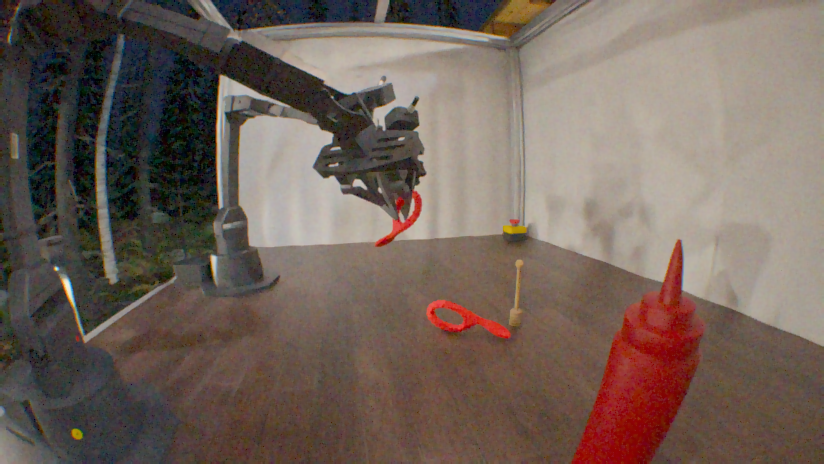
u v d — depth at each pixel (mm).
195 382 284
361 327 477
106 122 2403
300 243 1108
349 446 228
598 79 731
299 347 404
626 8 544
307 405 282
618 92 665
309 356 383
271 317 497
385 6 881
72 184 1416
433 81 1124
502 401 288
